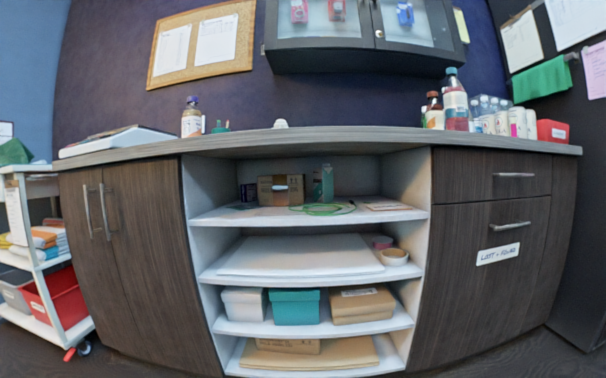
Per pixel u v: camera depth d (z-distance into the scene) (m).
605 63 0.332
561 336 0.506
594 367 0.323
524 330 0.538
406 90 0.879
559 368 0.386
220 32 0.821
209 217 0.528
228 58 0.838
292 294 0.556
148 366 0.571
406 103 0.885
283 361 0.593
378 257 0.640
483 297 0.509
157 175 0.460
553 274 0.515
